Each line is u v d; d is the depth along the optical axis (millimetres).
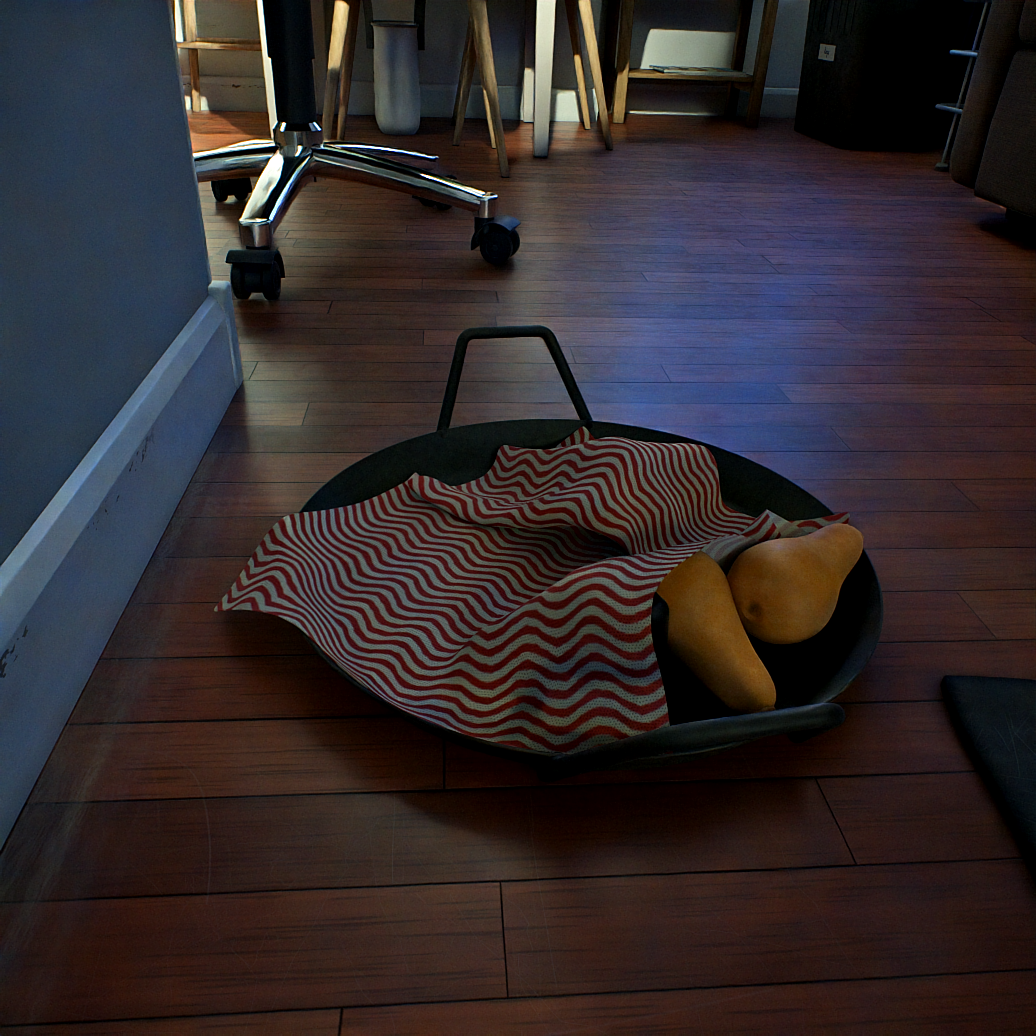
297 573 551
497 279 1247
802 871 411
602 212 1665
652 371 960
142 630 546
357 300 1139
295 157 1255
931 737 491
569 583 488
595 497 611
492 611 570
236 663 522
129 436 585
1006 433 852
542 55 2075
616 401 884
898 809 445
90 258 546
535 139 2173
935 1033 348
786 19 3046
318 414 831
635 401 886
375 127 2574
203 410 753
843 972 369
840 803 447
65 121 512
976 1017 354
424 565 613
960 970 372
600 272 1299
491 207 1280
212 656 527
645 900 395
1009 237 1608
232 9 2652
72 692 485
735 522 680
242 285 1093
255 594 530
